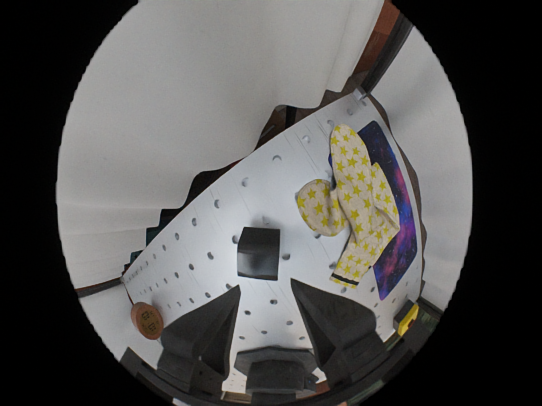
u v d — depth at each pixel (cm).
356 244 15.3
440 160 6.1
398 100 11.4
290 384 8.0
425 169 11.2
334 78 14.9
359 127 16.8
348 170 16.0
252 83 9.8
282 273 16.9
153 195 12.2
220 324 5.2
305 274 16.5
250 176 18.3
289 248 17.0
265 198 17.8
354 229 14.3
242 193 18.2
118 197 7.1
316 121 17.7
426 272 10.0
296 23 5.8
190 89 5.7
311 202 16.9
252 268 12.1
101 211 6.8
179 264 18.8
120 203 7.6
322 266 16.3
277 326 16.1
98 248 6.9
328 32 5.8
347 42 7.9
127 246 14.7
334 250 16.2
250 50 6.8
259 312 16.7
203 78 5.6
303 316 6.7
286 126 47.2
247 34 5.4
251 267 12.1
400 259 13.7
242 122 11.9
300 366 13.2
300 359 13.8
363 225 13.3
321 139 17.5
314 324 5.8
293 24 6.0
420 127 8.3
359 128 16.8
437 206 8.2
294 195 18.6
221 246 18.1
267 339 16.0
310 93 14.8
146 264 20.0
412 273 12.6
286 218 17.3
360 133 16.5
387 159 15.6
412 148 12.5
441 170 6.4
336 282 15.5
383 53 6.6
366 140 16.3
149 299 19.6
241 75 8.0
